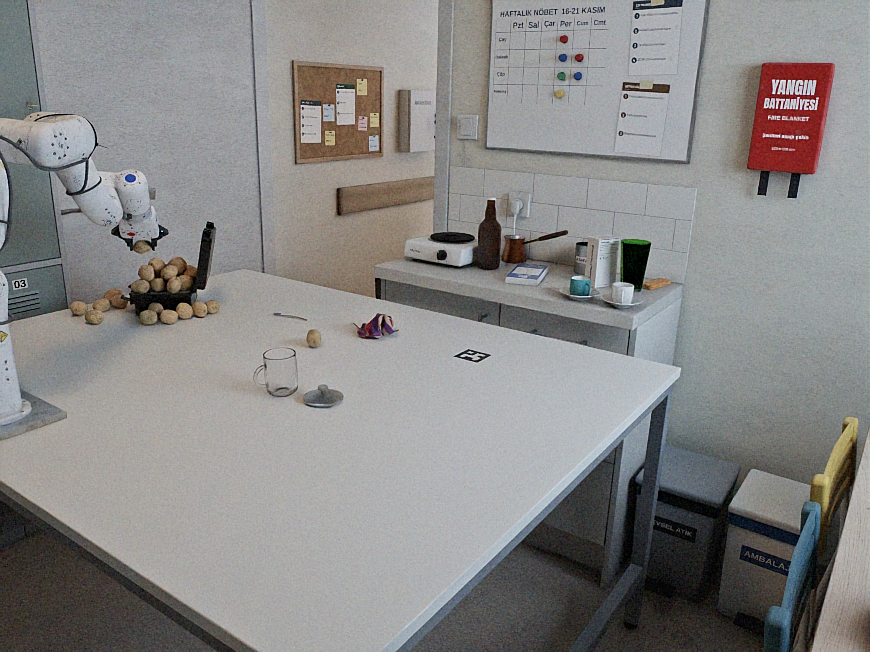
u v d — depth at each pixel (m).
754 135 1.973
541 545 2.373
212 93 2.933
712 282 2.178
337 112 3.783
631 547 2.348
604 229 2.333
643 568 1.949
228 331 1.987
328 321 2.096
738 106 2.015
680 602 2.139
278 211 3.593
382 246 4.344
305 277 3.848
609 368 1.783
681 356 2.291
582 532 2.187
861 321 1.965
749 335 2.151
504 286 2.145
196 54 2.834
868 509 1.293
